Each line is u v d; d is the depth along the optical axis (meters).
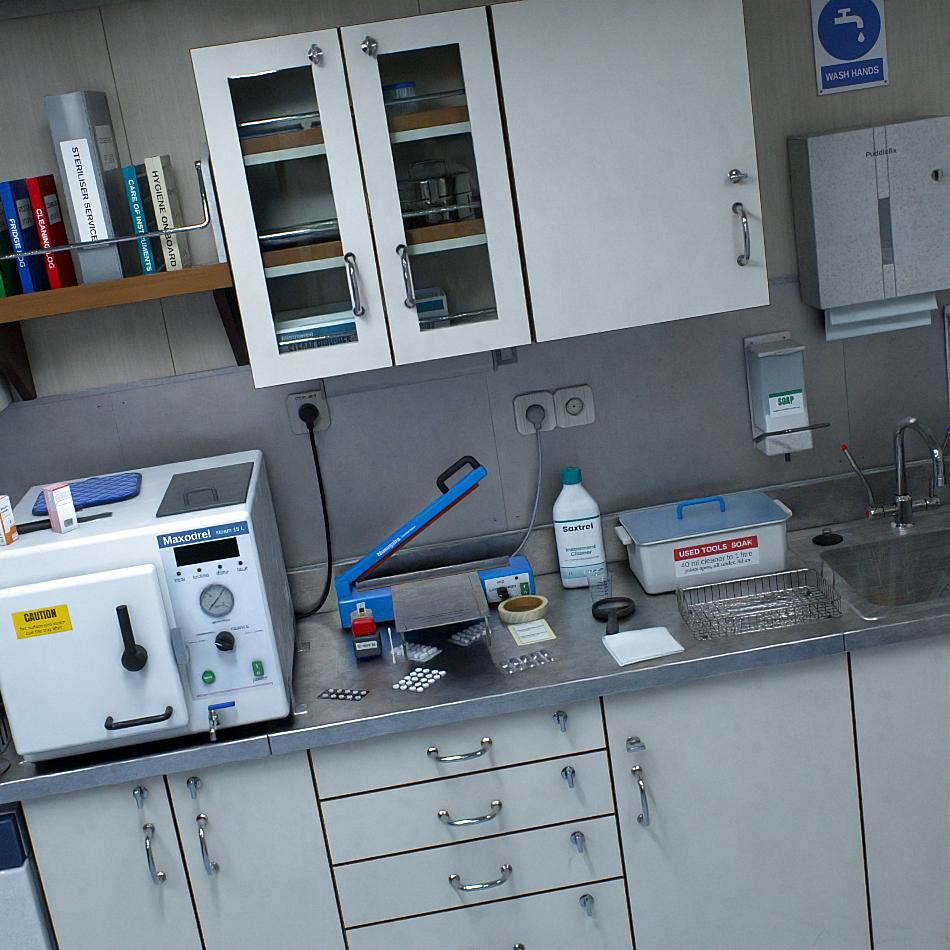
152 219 2.611
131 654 2.275
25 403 2.804
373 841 2.481
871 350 2.961
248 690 2.391
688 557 2.762
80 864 2.434
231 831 2.448
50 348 2.788
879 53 2.805
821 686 2.494
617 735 2.477
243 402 2.852
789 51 2.789
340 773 2.441
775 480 3.013
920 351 2.973
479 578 2.818
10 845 2.388
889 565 2.903
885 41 2.800
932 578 2.917
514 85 2.440
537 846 2.517
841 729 2.520
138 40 2.659
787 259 2.896
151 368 2.819
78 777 2.363
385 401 2.881
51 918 2.455
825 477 3.015
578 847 2.495
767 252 2.888
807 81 2.808
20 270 2.516
